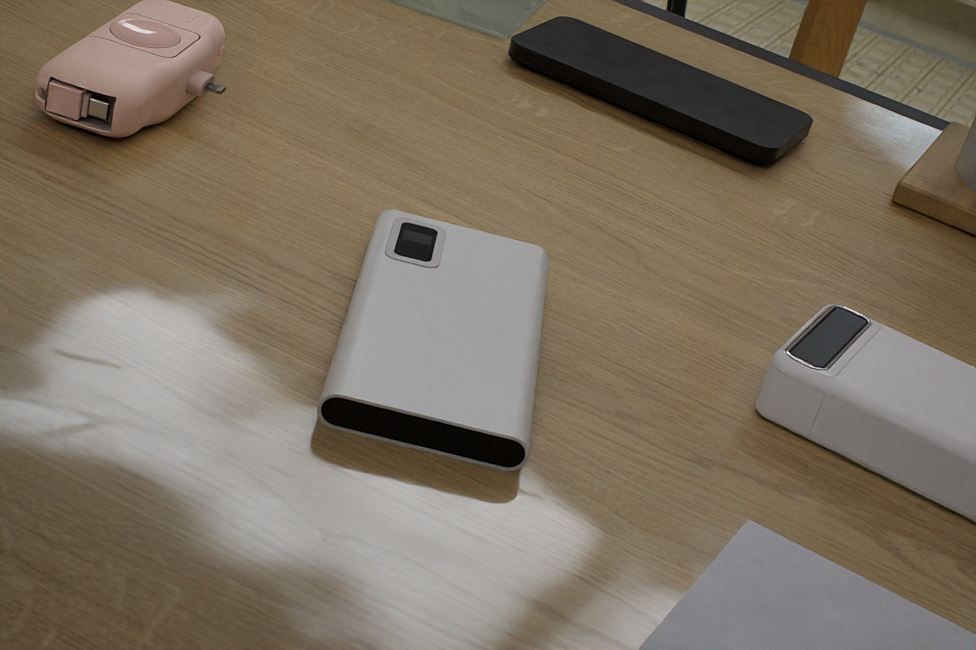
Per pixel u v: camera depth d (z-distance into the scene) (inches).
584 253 28.74
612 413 24.45
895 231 32.78
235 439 21.72
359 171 29.45
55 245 24.86
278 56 33.10
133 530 19.67
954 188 34.15
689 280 28.79
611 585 20.92
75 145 27.79
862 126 37.53
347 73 33.17
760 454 24.43
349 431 22.43
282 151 29.42
